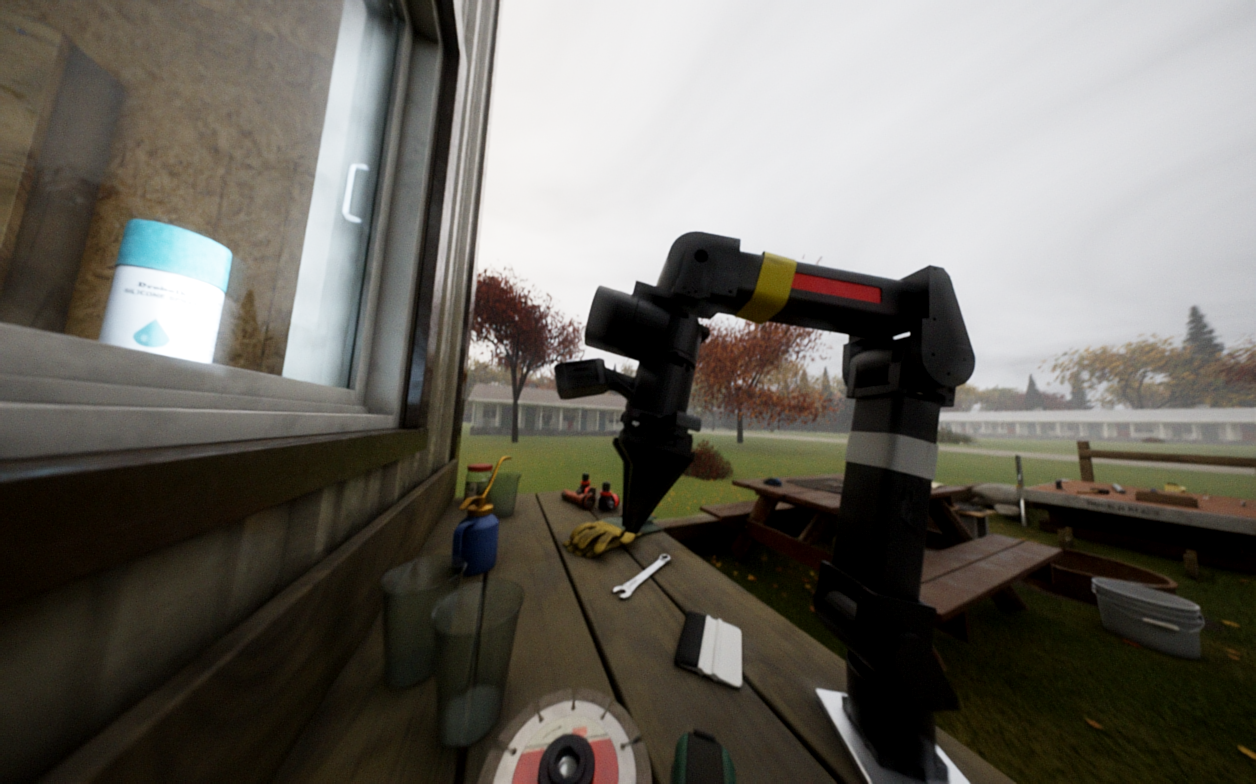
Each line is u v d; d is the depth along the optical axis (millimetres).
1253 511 2727
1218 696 1271
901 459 256
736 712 286
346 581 306
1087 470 4466
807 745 262
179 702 148
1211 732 1109
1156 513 2782
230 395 257
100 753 123
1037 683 1301
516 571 536
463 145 806
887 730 239
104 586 147
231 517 183
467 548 516
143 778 134
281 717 223
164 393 208
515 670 325
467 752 244
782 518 2958
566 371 237
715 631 392
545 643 366
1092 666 1413
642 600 462
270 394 311
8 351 147
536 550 626
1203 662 1461
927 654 227
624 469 263
